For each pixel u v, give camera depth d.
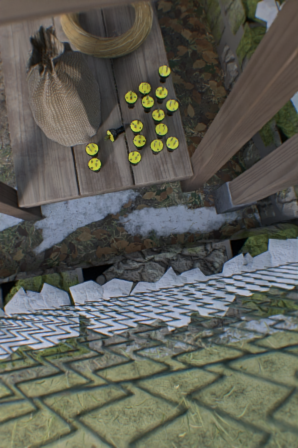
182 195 0.894
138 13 0.709
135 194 0.887
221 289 0.493
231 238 0.699
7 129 0.916
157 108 0.718
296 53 0.257
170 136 0.709
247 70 0.349
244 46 0.763
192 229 0.875
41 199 0.685
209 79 0.946
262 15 0.741
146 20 0.703
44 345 0.625
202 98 0.937
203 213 0.881
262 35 0.751
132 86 0.725
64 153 0.700
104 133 0.708
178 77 0.941
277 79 0.299
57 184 0.690
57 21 0.748
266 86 0.315
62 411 0.798
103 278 0.669
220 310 0.336
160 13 0.977
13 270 0.859
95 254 0.868
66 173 0.694
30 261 0.863
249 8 0.759
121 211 0.886
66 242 0.872
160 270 0.660
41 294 0.639
